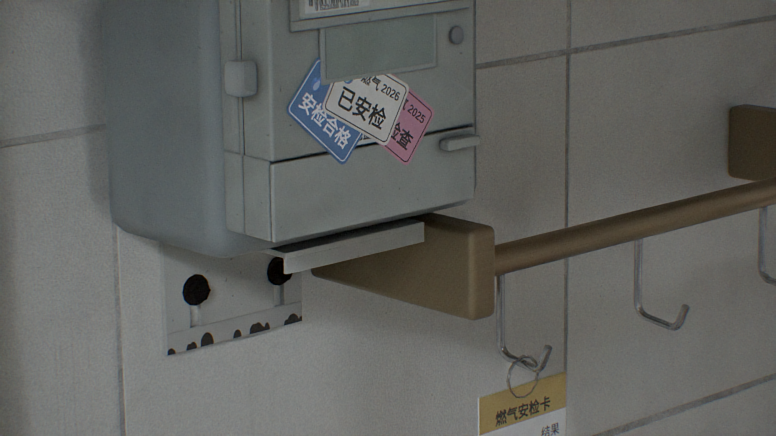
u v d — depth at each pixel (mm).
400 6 945
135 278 1044
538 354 1263
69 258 1015
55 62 991
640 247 1133
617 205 1291
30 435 1017
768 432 1441
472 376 1227
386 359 1175
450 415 1219
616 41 1266
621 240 1113
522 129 1221
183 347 1068
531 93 1221
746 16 1347
